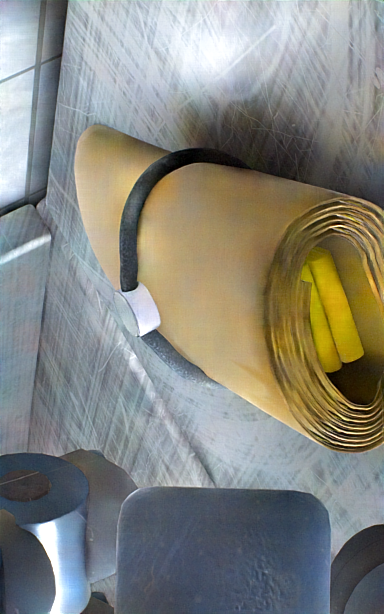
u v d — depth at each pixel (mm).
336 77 323
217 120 392
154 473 618
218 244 326
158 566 123
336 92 326
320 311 327
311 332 314
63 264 596
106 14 428
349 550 258
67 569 240
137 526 124
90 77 466
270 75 351
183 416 543
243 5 347
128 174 385
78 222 550
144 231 367
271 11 335
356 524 435
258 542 124
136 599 123
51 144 570
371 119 317
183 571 123
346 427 321
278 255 308
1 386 719
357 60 311
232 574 123
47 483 242
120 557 125
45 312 661
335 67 321
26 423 800
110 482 247
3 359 686
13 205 600
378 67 304
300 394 317
